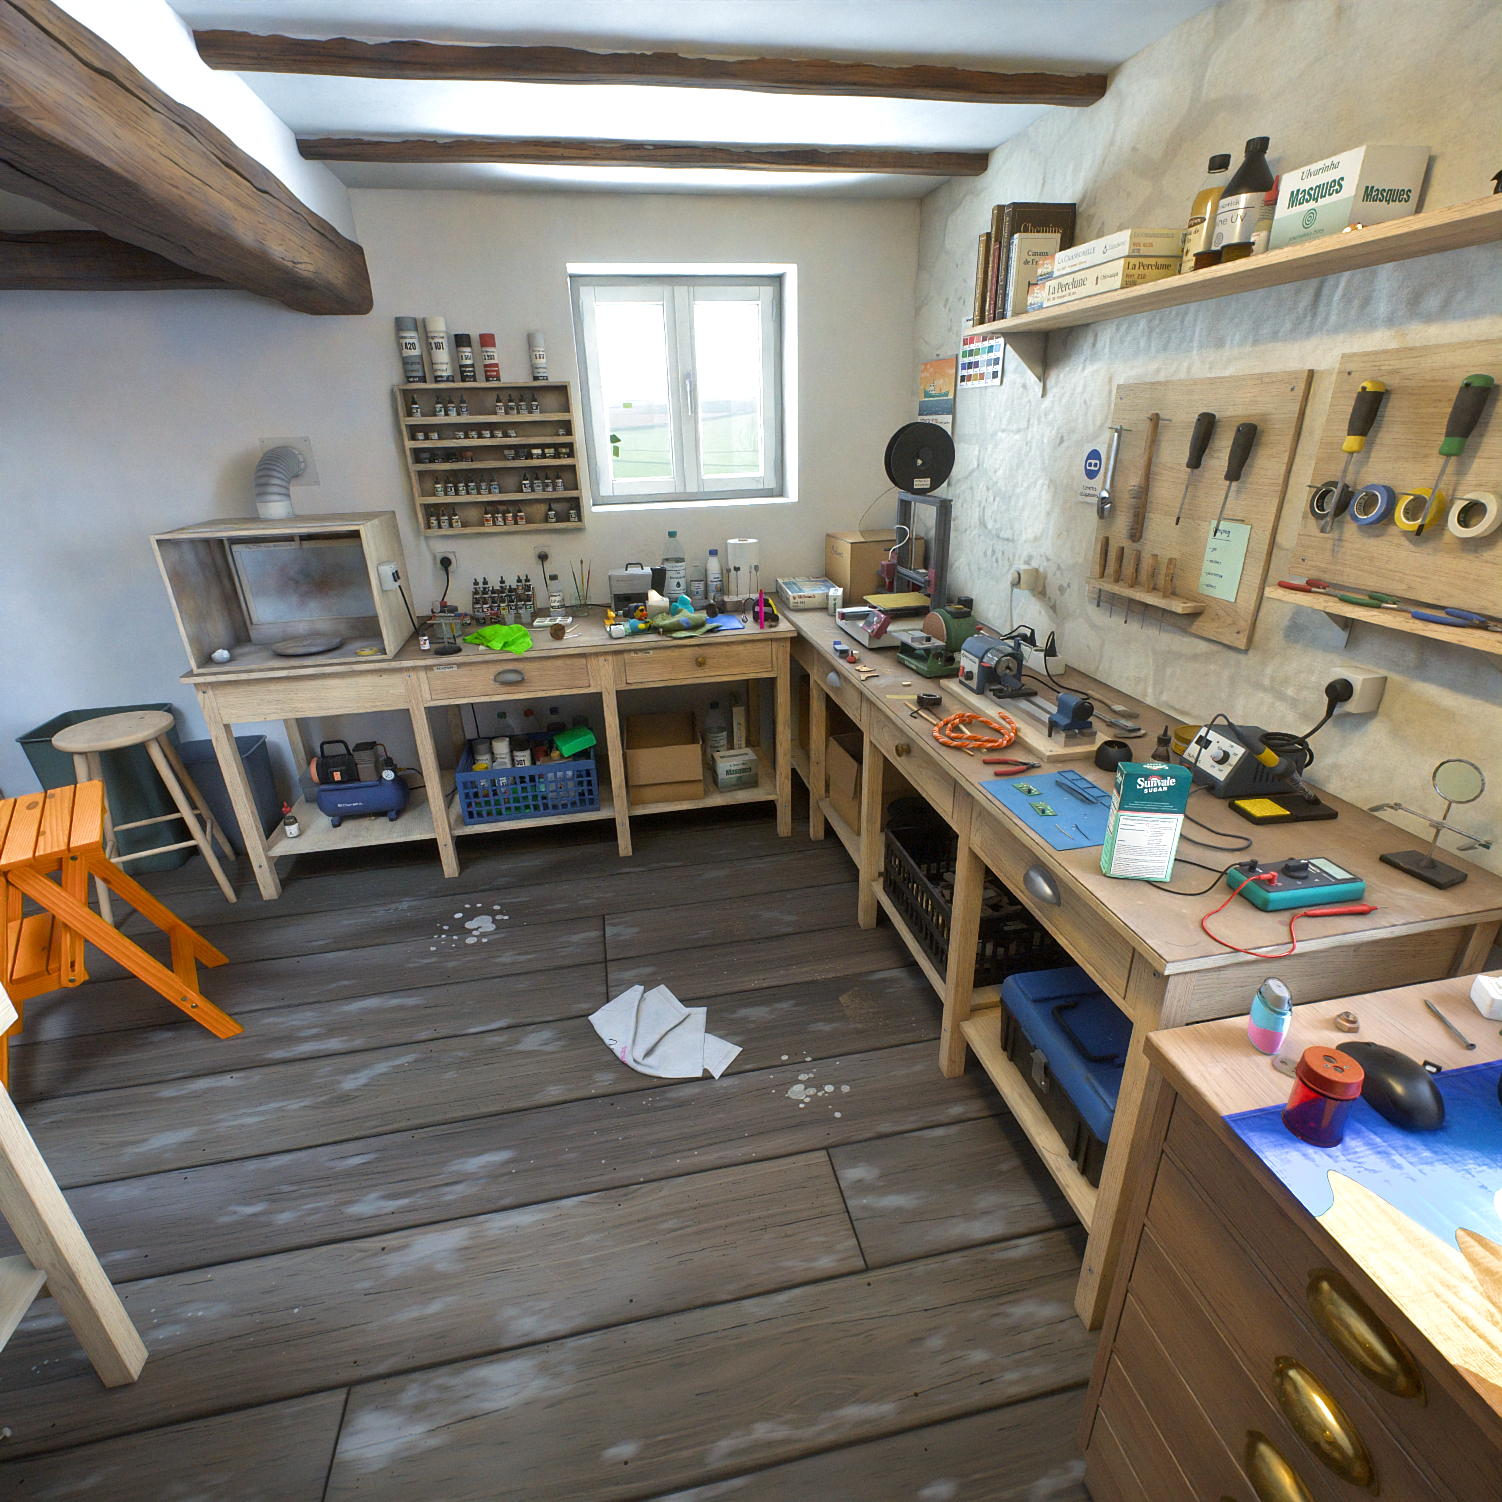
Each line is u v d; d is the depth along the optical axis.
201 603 2.412
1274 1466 0.731
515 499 2.902
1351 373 1.287
